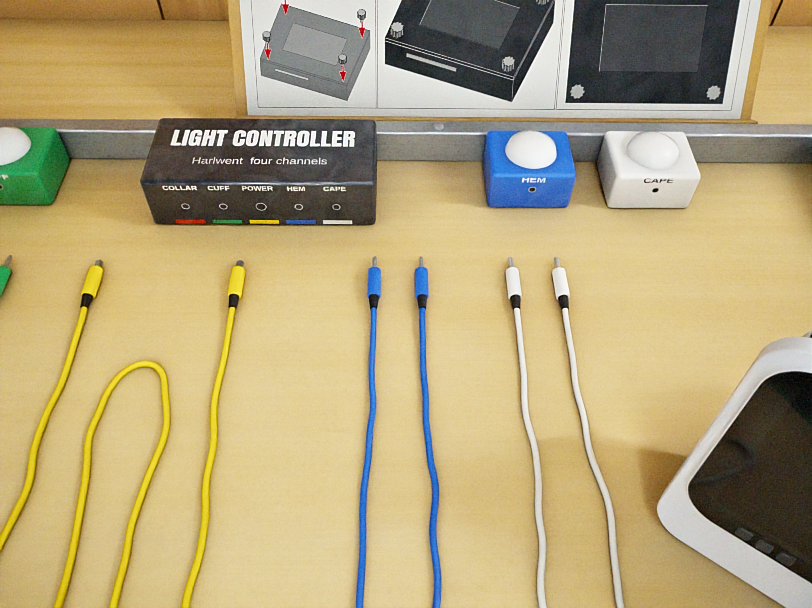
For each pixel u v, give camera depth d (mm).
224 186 522
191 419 453
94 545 404
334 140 549
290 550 404
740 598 391
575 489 428
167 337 491
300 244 545
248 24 584
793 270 537
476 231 556
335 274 527
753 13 587
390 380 473
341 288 519
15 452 437
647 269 535
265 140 548
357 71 599
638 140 556
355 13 582
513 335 496
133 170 592
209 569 396
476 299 515
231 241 546
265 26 585
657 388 472
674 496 391
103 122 583
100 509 416
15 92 653
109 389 461
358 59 596
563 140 569
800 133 588
